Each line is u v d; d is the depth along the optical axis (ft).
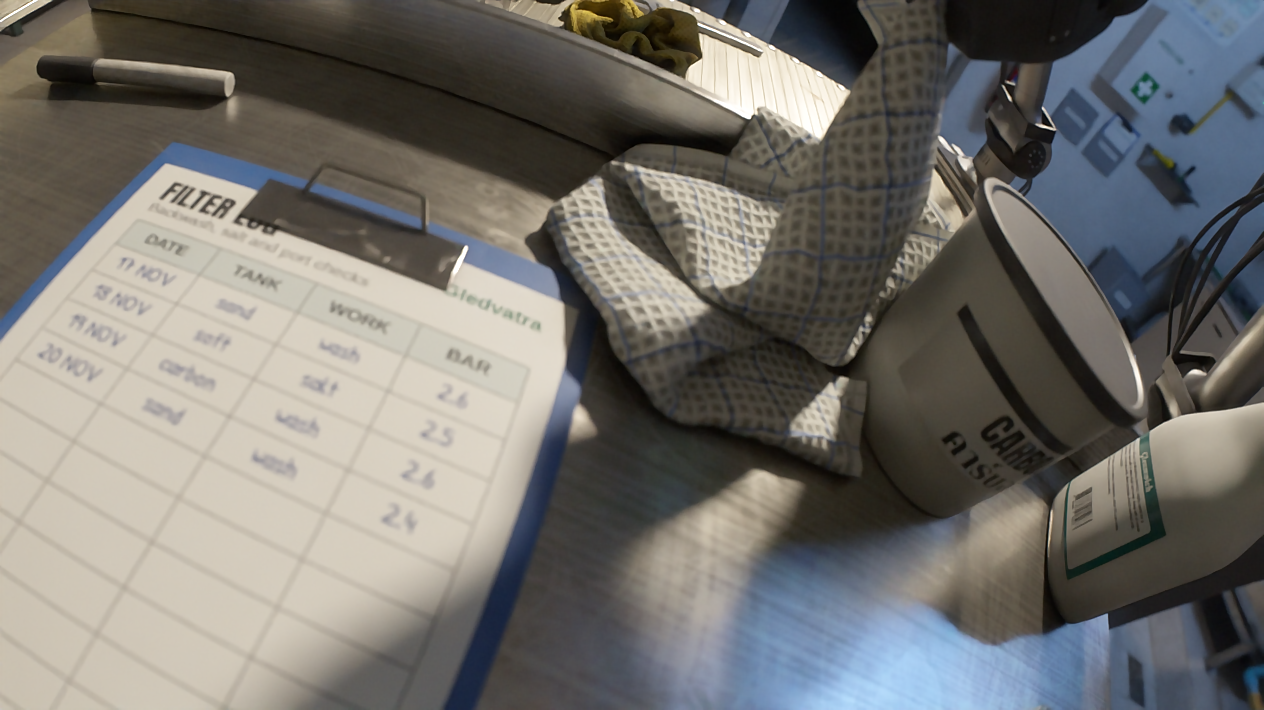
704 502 0.658
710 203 0.790
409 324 0.758
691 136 0.876
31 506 0.618
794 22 9.312
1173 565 0.292
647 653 0.568
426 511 0.633
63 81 1.077
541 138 1.013
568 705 0.542
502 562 0.610
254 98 1.041
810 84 1.850
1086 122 3.866
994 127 1.364
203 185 0.886
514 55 0.938
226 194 0.875
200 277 0.789
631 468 0.680
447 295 0.786
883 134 0.490
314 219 0.842
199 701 0.527
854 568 0.608
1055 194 5.112
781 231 0.641
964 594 0.574
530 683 0.555
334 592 0.587
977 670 0.510
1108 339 0.356
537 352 0.744
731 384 0.716
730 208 0.791
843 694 0.525
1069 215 5.073
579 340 0.762
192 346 0.731
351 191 0.906
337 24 1.054
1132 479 0.415
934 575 0.594
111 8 1.253
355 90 1.064
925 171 0.501
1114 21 2.582
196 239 0.825
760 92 1.712
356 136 0.984
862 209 0.540
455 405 0.701
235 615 0.571
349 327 0.753
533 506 0.643
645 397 0.733
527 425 0.690
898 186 0.505
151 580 0.585
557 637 0.579
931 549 0.616
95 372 0.708
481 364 0.731
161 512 0.623
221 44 1.158
